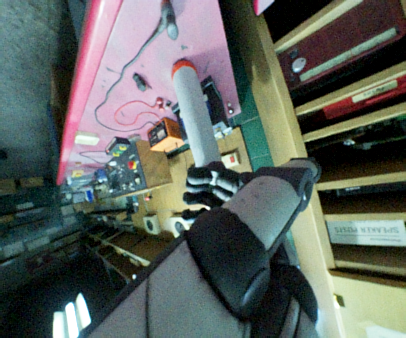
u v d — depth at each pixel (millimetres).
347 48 214
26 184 2284
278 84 264
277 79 264
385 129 275
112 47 203
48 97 859
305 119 323
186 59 265
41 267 2341
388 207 216
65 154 543
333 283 246
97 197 2500
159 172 697
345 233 262
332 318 295
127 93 312
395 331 202
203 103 276
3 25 484
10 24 488
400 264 208
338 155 443
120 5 158
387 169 216
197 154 270
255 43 310
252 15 269
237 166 673
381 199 246
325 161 468
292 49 256
